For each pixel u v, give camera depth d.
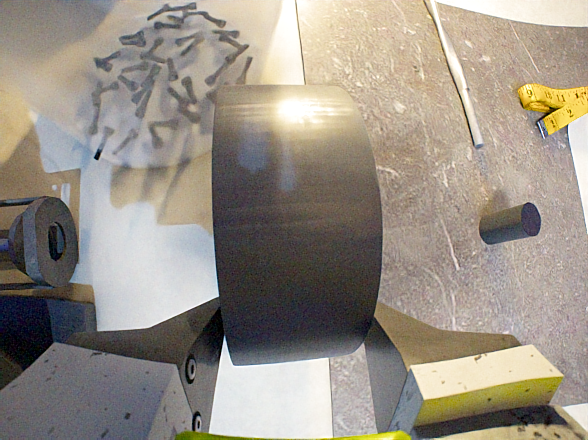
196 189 0.210
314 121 0.097
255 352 0.103
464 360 0.064
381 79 0.242
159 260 0.199
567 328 0.233
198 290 0.199
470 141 0.246
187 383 0.070
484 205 0.237
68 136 0.201
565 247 0.248
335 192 0.090
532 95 0.249
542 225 0.246
